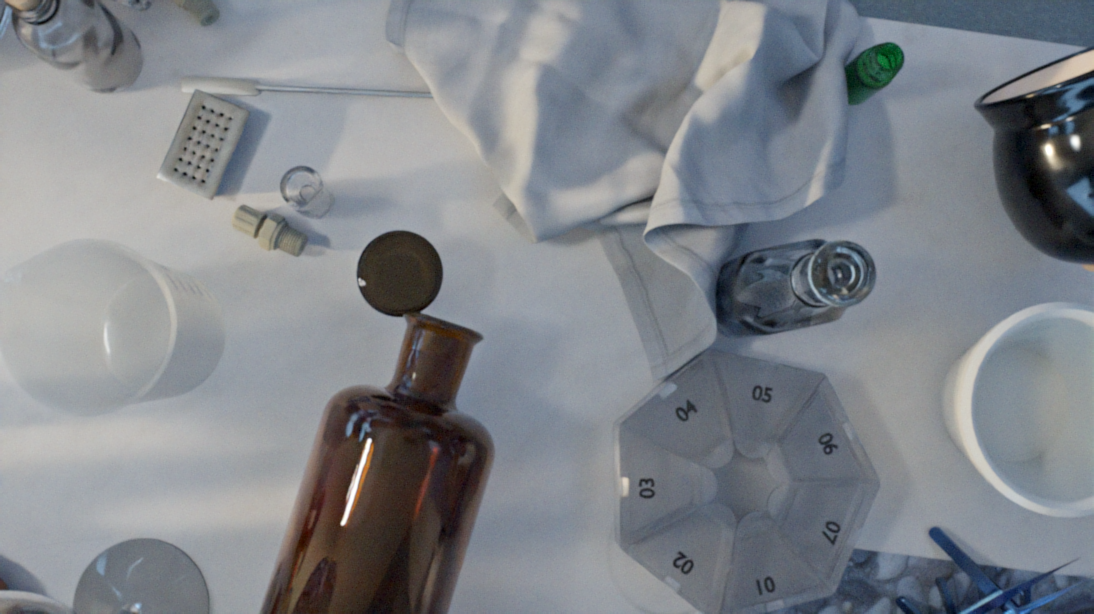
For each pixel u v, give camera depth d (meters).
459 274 0.519
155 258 0.515
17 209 0.514
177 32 0.522
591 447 0.516
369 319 0.516
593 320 0.519
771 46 0.501
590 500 0.514
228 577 0.506
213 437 0.510
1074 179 0.450
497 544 0.511
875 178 0.528
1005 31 1.466
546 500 0.513
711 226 0.483
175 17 0.522
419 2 0.515
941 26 1.464
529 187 0.489
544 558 0.511
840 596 0.513
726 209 0.476
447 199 0.521
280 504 0.509
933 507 0.519
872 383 0.522
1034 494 0.466
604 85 0.518
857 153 0.529
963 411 0.463
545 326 0.518
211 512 0.508
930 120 0.531
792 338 0.522
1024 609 0.471
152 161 0.517
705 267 0.471
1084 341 0.486
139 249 0.515
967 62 0.534
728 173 0.485
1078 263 0.483
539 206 0.489
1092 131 0.442
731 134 0.487
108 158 0.517
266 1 0.524
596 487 0.514
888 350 0.523
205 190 0.506
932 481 0.520
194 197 0.517
